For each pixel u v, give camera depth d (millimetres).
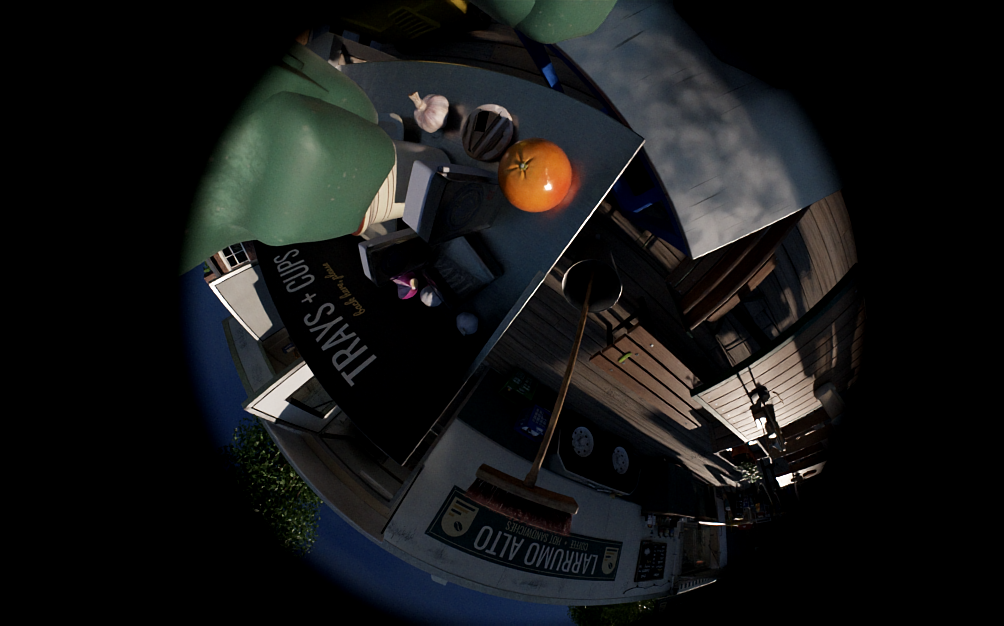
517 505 330
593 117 137
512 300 313
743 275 228
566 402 2033
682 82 91
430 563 598
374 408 246
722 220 151
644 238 903
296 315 244
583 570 811
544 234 233
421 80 160
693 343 1044
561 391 537
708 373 947
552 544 1003
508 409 1958
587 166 169
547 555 905
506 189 157
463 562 692
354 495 706
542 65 240
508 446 1653
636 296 1091
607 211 920
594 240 981
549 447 1710
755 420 346
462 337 442
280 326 1063
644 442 1913
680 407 840
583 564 866
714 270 343
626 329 1240
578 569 817
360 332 315
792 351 231
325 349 252
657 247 892
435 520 887
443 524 886
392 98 186
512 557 831
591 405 1878
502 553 841
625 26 73
